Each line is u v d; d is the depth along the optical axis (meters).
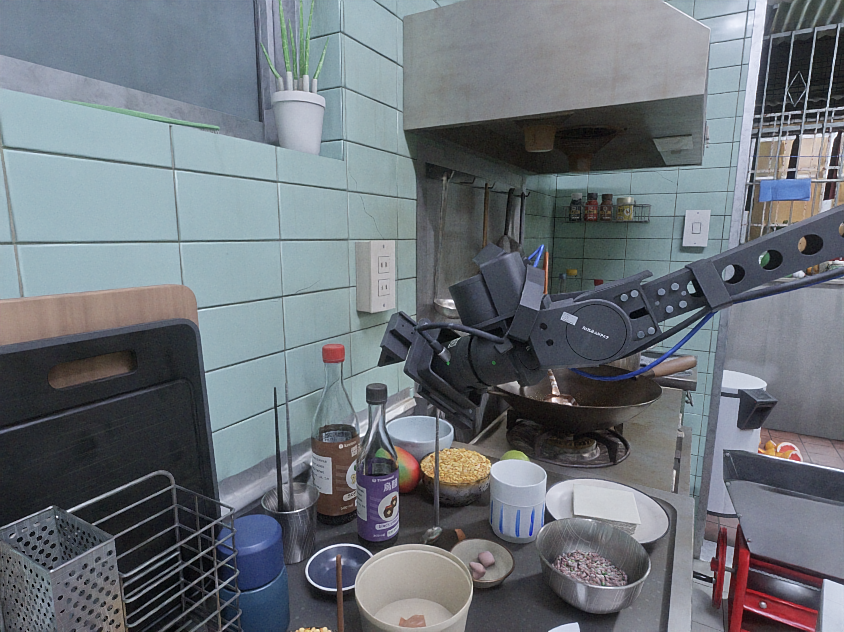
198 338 0.510
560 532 0.628
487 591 0.583
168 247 0.536
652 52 0.700
